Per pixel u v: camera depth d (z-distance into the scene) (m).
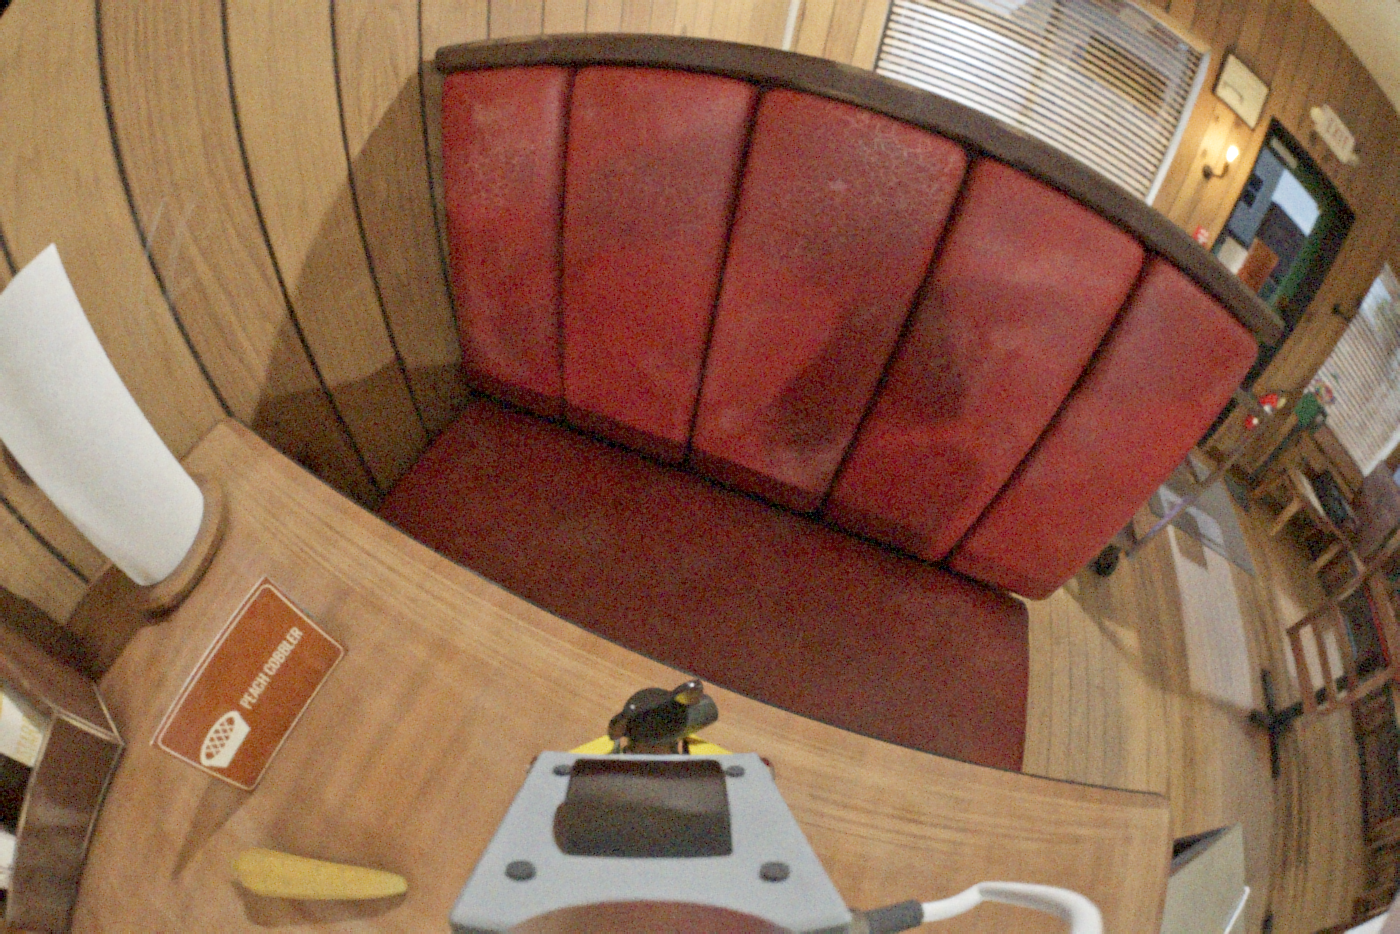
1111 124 1.299
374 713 0.240
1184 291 0.316
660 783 0.093
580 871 0.073
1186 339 0.343
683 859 0.081
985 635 0.664
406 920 0.163
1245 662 1.130
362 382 0.594
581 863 0.076
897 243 0.433
